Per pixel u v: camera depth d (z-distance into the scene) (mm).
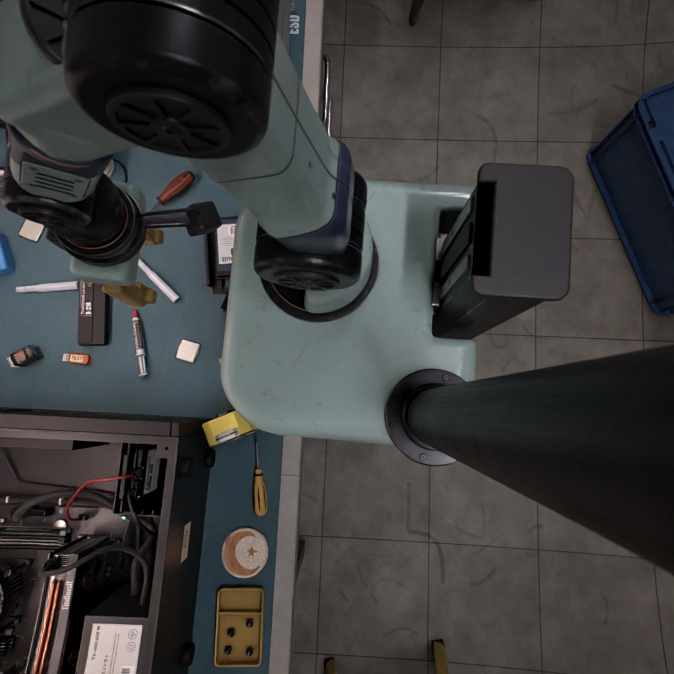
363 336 522
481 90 1882
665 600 1674
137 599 782
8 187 346
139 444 789
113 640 719
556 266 390
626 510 110
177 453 728
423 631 1675
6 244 952
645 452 95
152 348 934
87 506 887
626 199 1732
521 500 1715
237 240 541
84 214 365
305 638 1679
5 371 934
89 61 180
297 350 522
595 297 1788
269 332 525
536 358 1767
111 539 872
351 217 370
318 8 1006
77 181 309
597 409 123
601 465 117
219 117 199
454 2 1922
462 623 1675
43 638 748
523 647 1664
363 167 1858
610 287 1791
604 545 1695
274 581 884
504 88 1881
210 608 881
